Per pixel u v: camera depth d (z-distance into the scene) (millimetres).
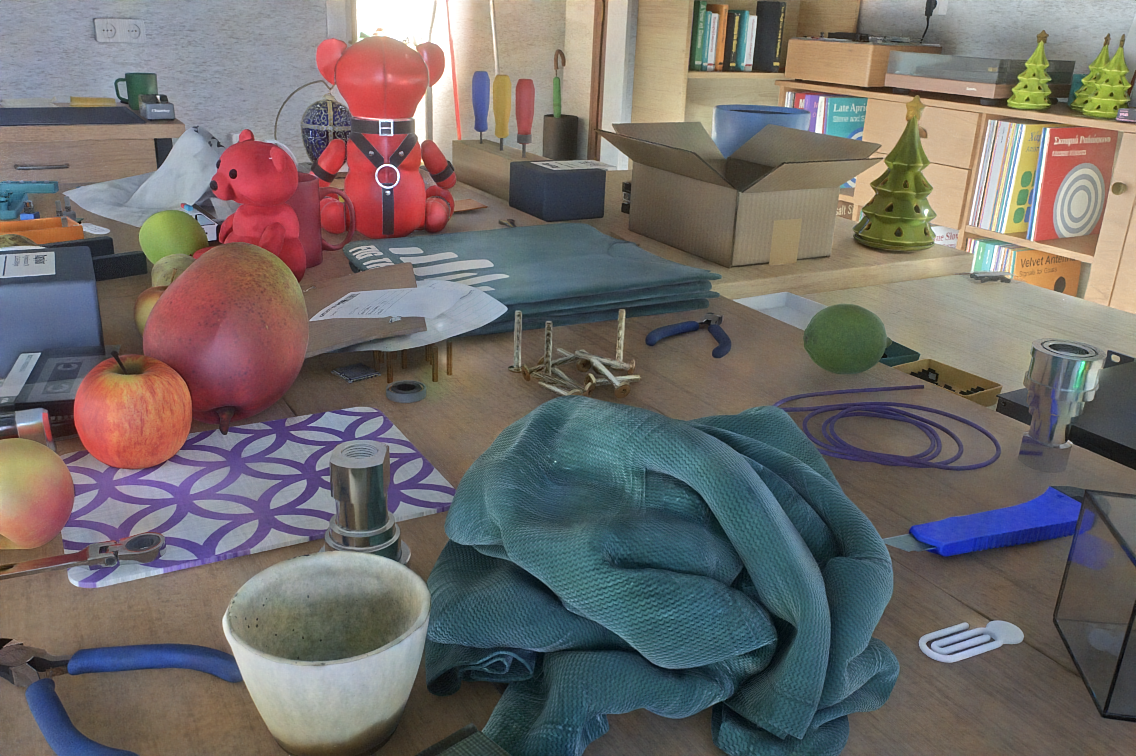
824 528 461
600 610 401
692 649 401
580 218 1521
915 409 783
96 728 409
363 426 698
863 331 814
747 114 1553
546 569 413
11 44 2725
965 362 1021
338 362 829
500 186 1657
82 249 850
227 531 554
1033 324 1162
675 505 440
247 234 987
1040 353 654
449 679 439
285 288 689
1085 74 2961
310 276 1078
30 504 502
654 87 3602
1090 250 2727
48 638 463
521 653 433
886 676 431
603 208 1536
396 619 422
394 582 421
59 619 477
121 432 590
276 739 389
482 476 473
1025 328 1145
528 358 858
